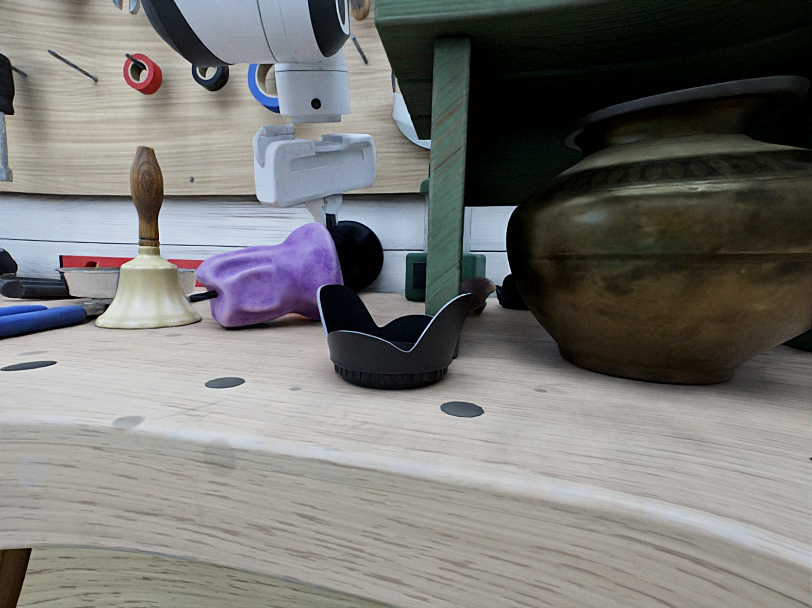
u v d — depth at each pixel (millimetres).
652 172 207
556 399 203
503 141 404
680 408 197
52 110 920
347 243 696
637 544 120
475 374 242
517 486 128
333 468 143
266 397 196
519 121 401
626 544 121
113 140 891
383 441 152
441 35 260
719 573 116
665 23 256
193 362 257
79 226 961
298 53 424
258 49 419
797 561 113
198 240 884
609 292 215
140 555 241
